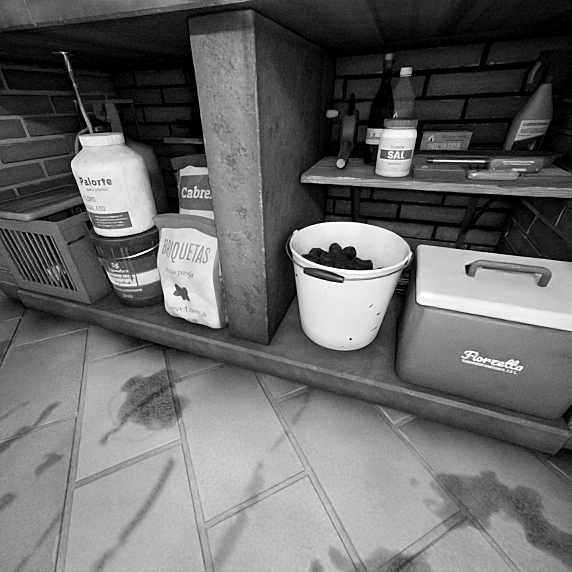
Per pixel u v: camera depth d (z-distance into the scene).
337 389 0.764
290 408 0.748
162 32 0.604
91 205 0.822
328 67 0.932
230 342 0.842
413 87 0.980
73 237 0.919
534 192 0.658
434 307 0.592
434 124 1.011
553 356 0.547
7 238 0.986
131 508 0.575
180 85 1.248
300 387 0.802
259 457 0.648
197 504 0.579
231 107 0.536
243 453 0.656
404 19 0.567
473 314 0.570
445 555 0.506
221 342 0.845
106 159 0.770
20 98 1.034
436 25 0.633
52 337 1.004
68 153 1.209
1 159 1.013
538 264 0.657
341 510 0.561
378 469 0.620
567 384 0.564
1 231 0.984
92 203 0.816
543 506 0.563
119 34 0.616
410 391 0.689
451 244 1.183
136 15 0.475
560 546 0.514
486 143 0.992
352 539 0.525
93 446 0.680
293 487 0.596
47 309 1.097
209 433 0.698
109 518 0.563
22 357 0.927
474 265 0.608
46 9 0.517
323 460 0.639
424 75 0.958
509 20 0.625
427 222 1.179
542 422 0.616
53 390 0.816
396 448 0.656
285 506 0.569
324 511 0.561
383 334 0.852
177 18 0.505
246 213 0.636
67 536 0.546
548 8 0.540
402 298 0.998
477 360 0.606
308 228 0.852
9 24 0.557
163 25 0.549
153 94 1.305
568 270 0.632
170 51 0.835
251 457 0.648
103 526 0.553
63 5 0.504
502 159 0.759
